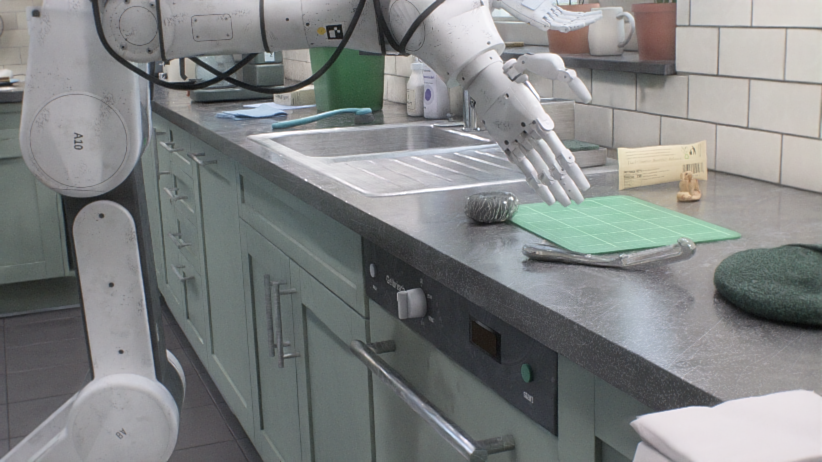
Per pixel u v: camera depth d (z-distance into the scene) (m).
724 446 0.341
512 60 1.146
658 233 1.281
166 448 1.505
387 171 1.860
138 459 1.502
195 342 3.290
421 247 1.298
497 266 1.163
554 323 0.993
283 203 2.051
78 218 1.453
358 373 1.679
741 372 0.816
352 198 1.595
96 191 1.416
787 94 1.539
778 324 0.929
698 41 1.720
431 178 1.771
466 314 1.243
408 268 1.411
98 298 1.480
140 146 1.436
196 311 3.251
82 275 1.470
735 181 1.621
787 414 0.364
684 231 1.287
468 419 1.284
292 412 2.145
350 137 2.434
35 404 3.297
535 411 1.100
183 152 3.140
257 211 2.278
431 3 1.144
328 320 1.811
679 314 0.968
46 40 1.366
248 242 2.365
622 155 1.577
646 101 1.877
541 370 1.076
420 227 1.376
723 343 0.884
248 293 2.428
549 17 1.839
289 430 2.225
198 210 2.954
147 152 3.943
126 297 1.486
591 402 0.984
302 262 1.933
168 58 1.229
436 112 2.580
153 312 1.516
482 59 1.157
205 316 3.048
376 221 1.449
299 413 2.088
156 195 3.775
